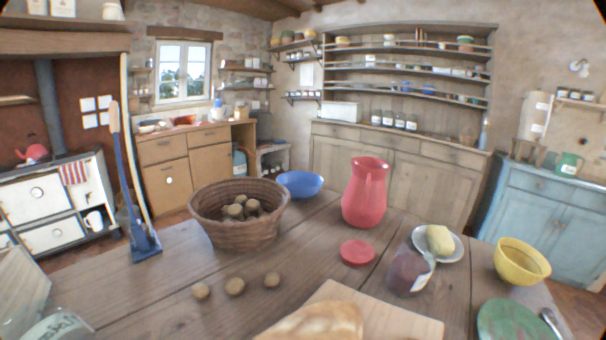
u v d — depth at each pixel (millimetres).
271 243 426
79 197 915
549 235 704
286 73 2800
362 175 452
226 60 2164
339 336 148
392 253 386
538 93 692
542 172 710
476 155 1155
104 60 1129
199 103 2220
